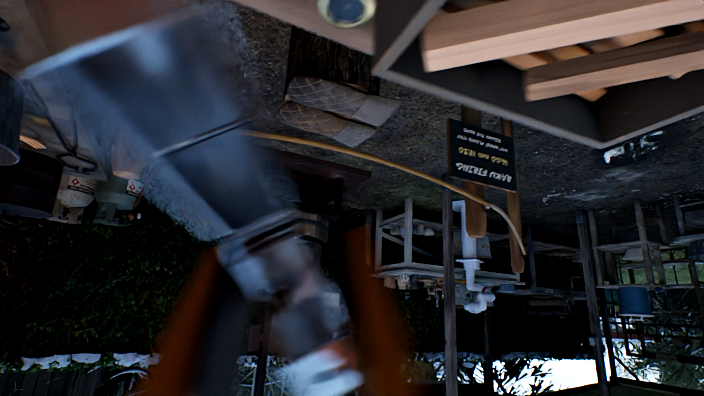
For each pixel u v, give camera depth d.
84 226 3.175
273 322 0.060
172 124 0.061
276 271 0.057
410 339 4.214
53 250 3.088
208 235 3.466
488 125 2.205
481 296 3.329
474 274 3.572
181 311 0.066
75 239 3.023
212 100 0.061
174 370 0.057
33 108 1.234
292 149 2.678
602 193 3.260
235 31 1.551
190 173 0.060
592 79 0.248
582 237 3.651
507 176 1.130
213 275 0.074
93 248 3.074
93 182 2.757
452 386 2.517
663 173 2.768
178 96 0.057
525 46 0.215
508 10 0.208
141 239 3.201
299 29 1.174
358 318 0.063
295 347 0.056
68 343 2.857
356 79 1.104
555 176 2.931
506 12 0.209
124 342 3.025
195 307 0.067
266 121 2.292
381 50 0.244
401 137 2.411
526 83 0.260
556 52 0.285
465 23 0.214
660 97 0.302
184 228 3.409
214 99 0.061
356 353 0.058
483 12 0.212
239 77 1.863
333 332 0.056
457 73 0.282
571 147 2.430
